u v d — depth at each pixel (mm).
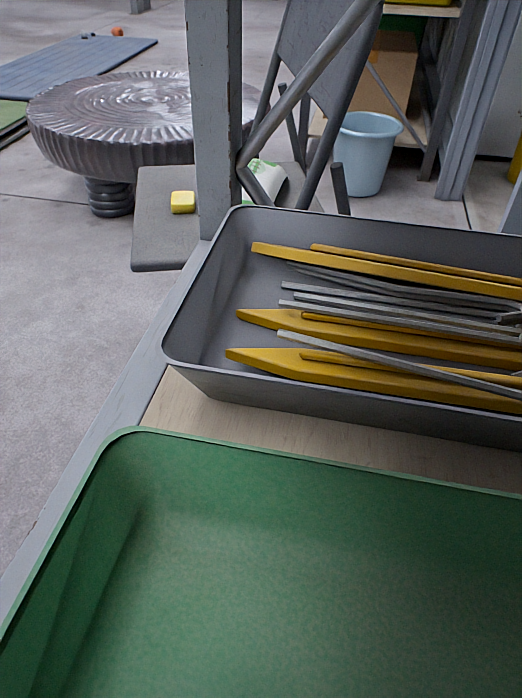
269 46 4191
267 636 249
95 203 1793
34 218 1813
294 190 1006
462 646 248
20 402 1145
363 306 443
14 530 912
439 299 454
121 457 276
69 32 4432
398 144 2119
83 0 5915
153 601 260
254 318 431
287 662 241
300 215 485
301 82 443
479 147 2307
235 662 240
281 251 479
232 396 352
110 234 1738
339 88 651
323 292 469
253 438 348
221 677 235
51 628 220
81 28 4588
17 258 1607
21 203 1900
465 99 1761
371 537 274
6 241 1685
